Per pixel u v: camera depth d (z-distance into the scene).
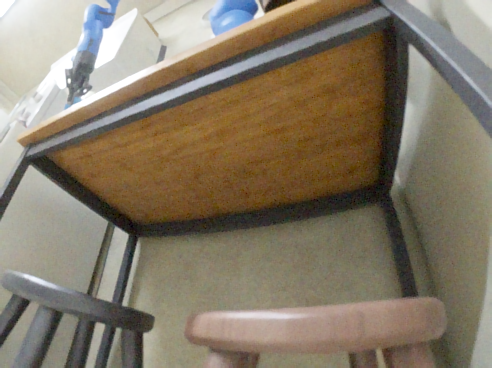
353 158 0.378
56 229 0.733
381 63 0.250
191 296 0.573
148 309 0.613
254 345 0.128
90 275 0.769
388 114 0.279
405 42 0.189
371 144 0.345
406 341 0.079
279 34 0.274
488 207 0.125
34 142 0.576
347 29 0.209
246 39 0.292
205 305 0.535
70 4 2.528
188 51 0.339
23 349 0.226
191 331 0.187
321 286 0.402
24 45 3.055
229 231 0.639
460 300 0.157
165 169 0.529
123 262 0.708
